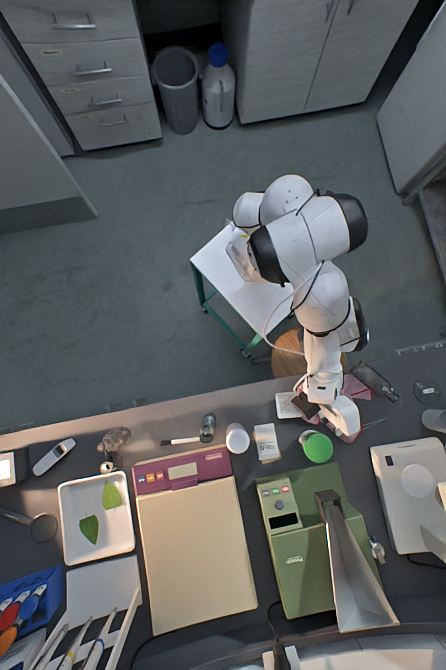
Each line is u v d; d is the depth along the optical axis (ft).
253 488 3.666
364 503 3.653
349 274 7.110
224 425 3.761
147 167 7.440
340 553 3.120
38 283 7.031
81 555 3.506
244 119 7.134
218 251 4.249
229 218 7.280
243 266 4.186
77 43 5.201
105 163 7.447
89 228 7.220
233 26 6.449
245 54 5.891
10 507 3.622
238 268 4.186
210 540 3.337
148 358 6.815
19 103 4.488
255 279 4.139
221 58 6.181
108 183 7.377
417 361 3.885
